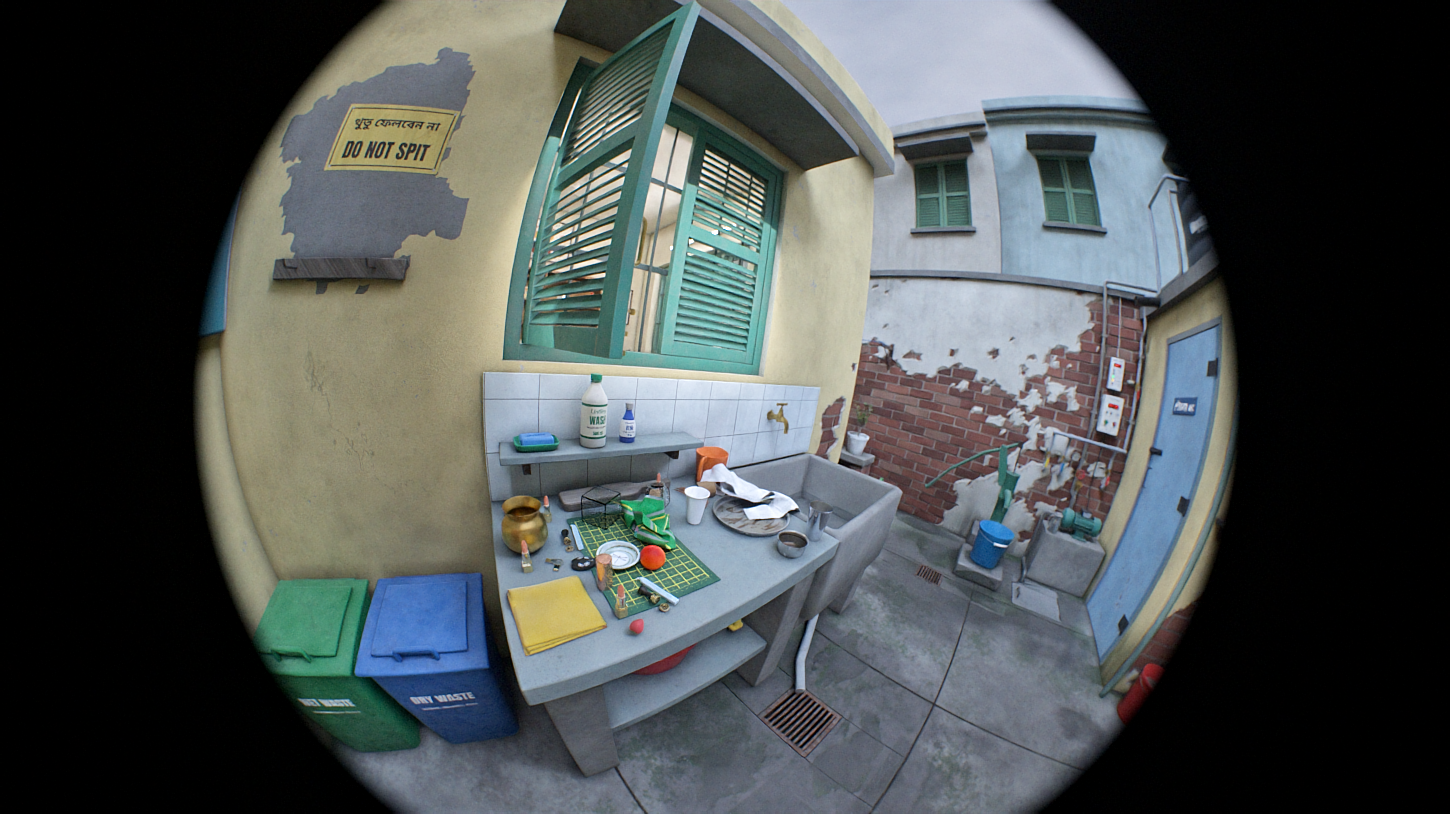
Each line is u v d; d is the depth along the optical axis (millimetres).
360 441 443
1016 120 2312
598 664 343
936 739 520
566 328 556
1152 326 733
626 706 541
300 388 308
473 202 515
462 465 642
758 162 1065
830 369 1666
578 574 533
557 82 511
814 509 764
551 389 760
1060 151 1921
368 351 433
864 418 2919
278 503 253
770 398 1347
